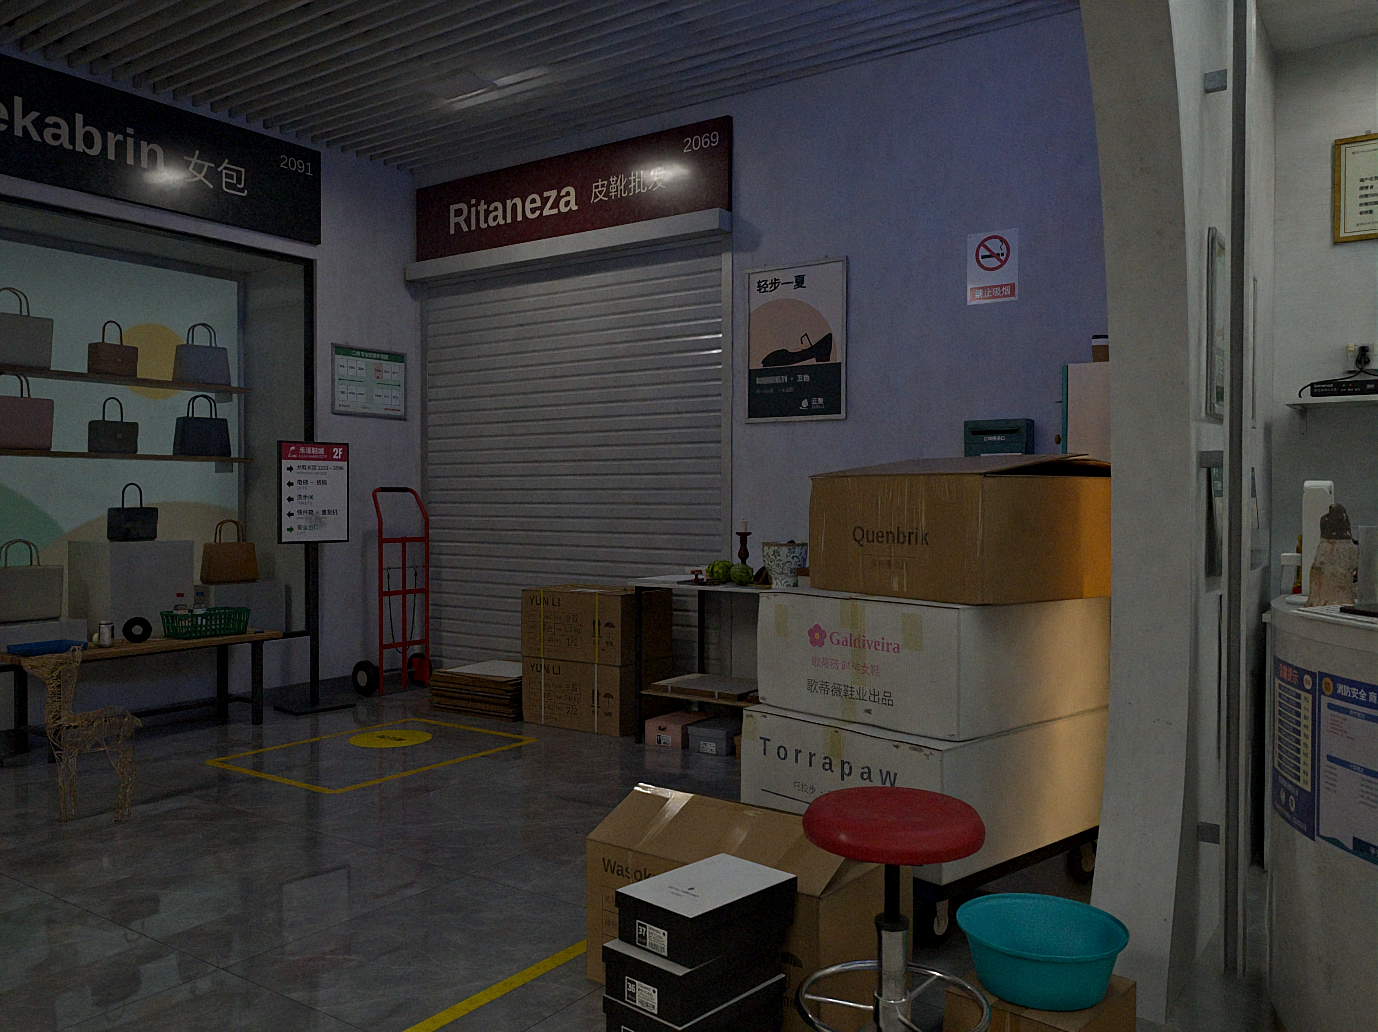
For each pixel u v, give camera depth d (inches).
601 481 229.59
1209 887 109.62
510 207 241.86
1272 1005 95.59
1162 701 100.03
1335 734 77.70
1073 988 81.07
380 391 254.14
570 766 180.18
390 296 256.55
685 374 216.92
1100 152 97.53
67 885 124.51
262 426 252.06
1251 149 99.86
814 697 115.90
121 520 219.55
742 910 80.17
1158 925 94.65
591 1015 93.48
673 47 187.38
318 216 238.22
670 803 102.02
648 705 209.11
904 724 107.19
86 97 197.66
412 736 202.45
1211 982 100.11
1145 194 96.66
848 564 117.98
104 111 200.32
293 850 137.02
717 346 212.48
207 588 231.27
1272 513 144.07
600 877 99.30
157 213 210.33
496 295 246.52
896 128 190.81
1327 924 78.64
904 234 190.18
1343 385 131.27
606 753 189.40
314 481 228.25
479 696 220.23
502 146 243.30
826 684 114.68
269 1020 92.47
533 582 241.03
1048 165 175.84
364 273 250.37
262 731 206.64
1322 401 132.42
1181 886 98.10
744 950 80.79
